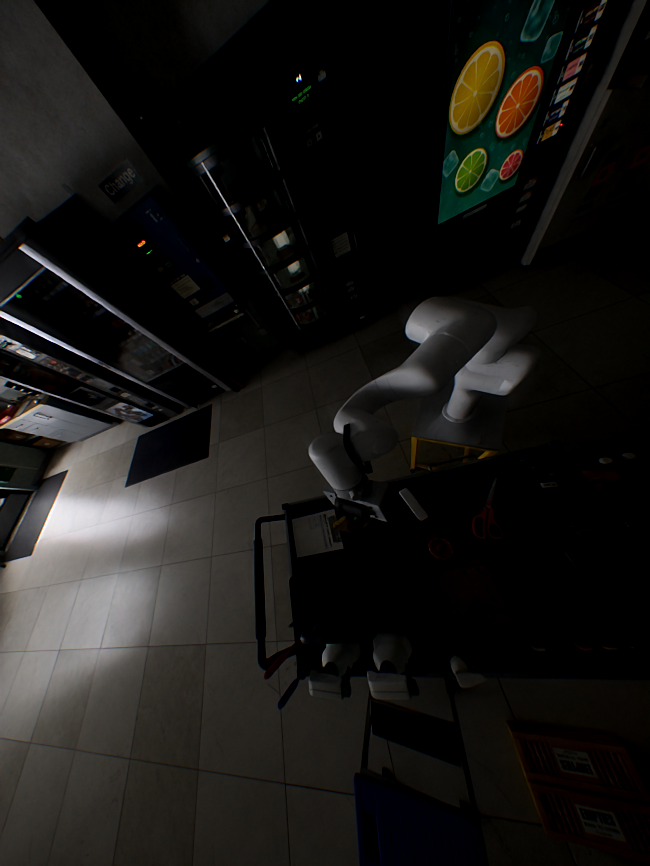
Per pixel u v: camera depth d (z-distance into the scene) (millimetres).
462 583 585
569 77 1114
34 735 1878
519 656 505
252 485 2114
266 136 1086
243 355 3125
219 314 2170
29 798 1674
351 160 1717
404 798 742
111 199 1472
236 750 1332
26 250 1256
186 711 1521
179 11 1151
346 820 1066
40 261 1309
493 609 540
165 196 1485
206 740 1409
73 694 1901
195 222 1643
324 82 1036
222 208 1319
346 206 1448
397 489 753
